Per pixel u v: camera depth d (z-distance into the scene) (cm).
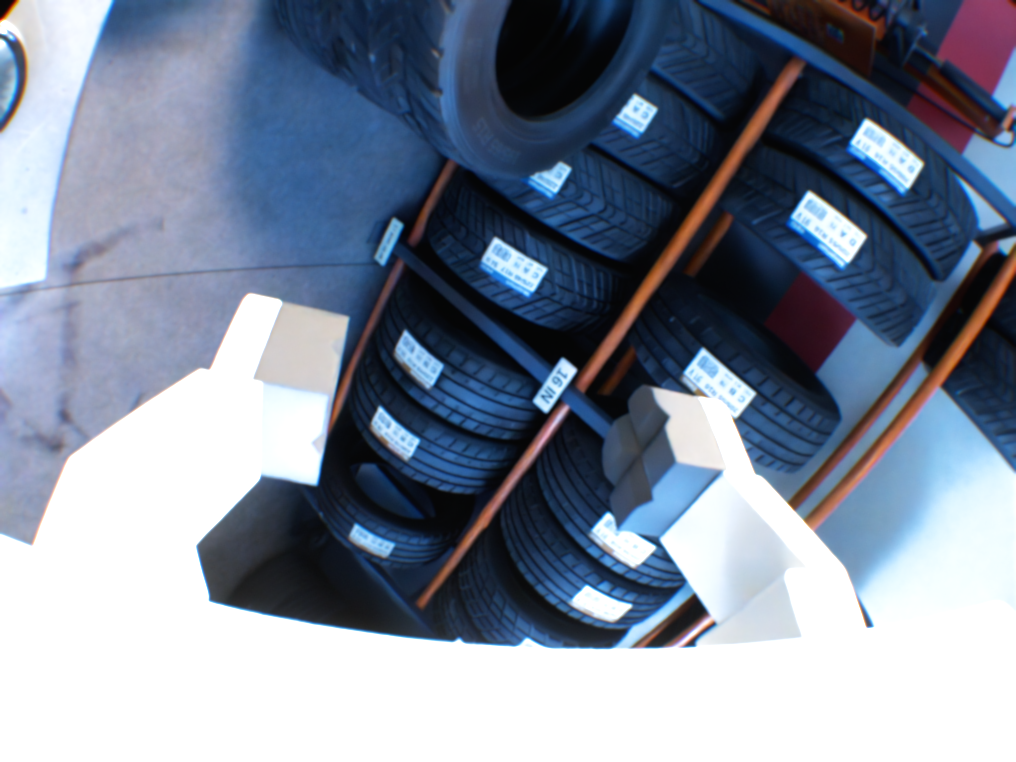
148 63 76.1
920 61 107.6
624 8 99.3
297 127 118.7
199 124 96.6
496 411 159.9
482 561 171.3
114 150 83.4
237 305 144.4
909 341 144.8
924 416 145.5
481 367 153.1
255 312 6.5
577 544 148.0
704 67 112.5
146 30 70.2
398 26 64.8
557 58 106.7
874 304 100.5
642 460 8.5
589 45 107.9
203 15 77.6
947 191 86.1
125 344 118.5
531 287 142.7
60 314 95.6
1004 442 85.1
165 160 95.9
